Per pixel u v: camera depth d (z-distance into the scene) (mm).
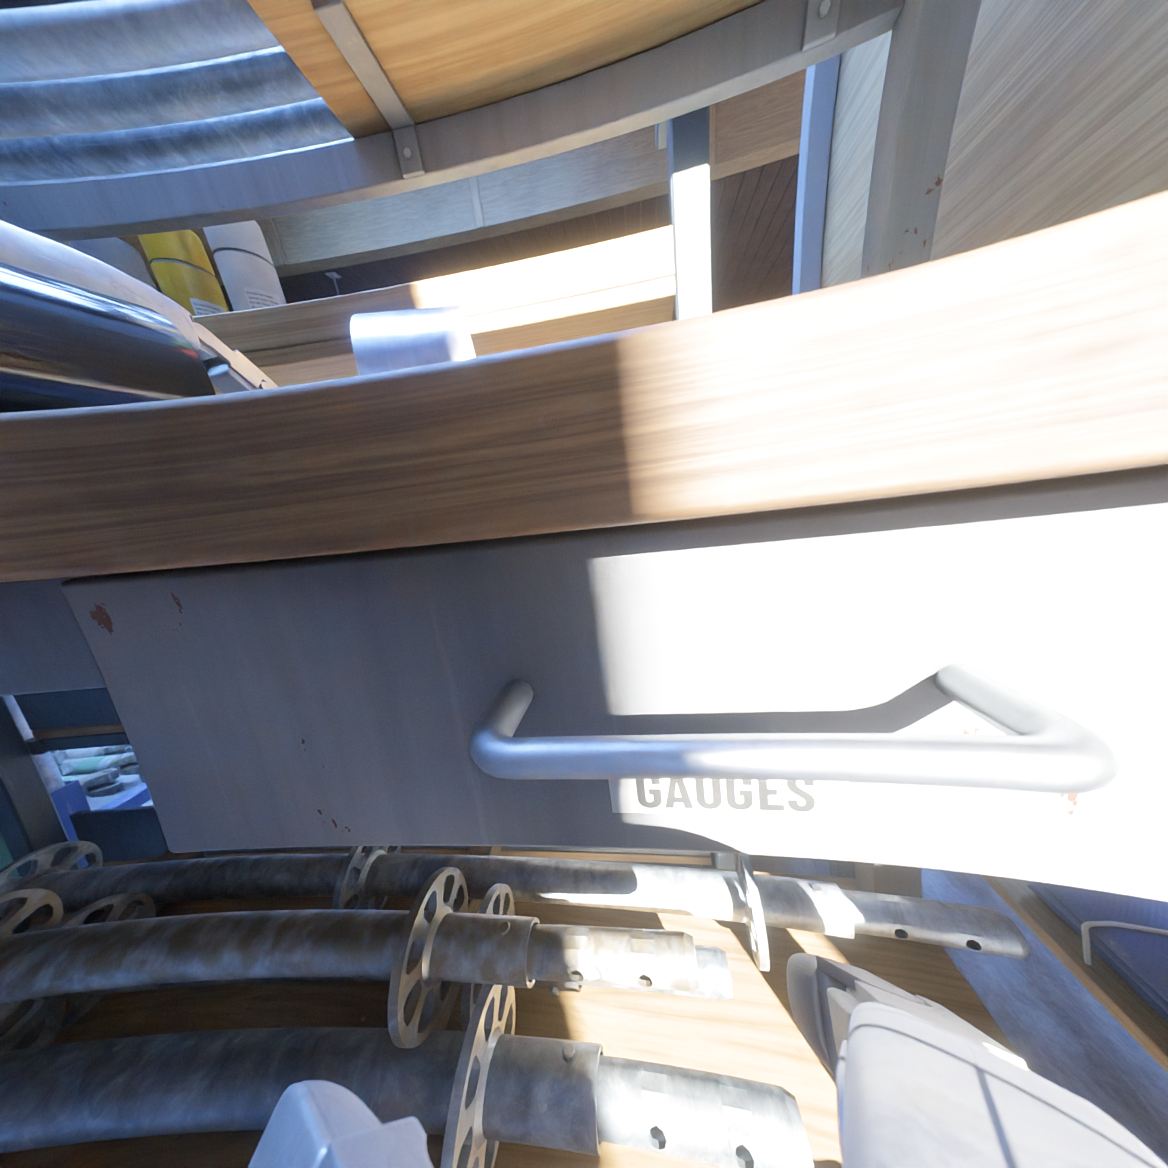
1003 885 625
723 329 79
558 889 544
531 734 139
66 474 106
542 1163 417
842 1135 68
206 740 158
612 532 120
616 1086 371
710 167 2261
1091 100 421
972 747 83
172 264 653
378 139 485
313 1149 76
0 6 2424
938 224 576
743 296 3828
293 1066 415
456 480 93
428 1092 386
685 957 384
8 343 179
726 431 83
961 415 77
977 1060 74
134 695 157
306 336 589
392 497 96
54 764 1079
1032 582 107
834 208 838
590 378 84
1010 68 497
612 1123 362
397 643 138
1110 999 519
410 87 446
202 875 634
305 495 99
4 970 487
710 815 136
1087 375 74
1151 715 111
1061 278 72
